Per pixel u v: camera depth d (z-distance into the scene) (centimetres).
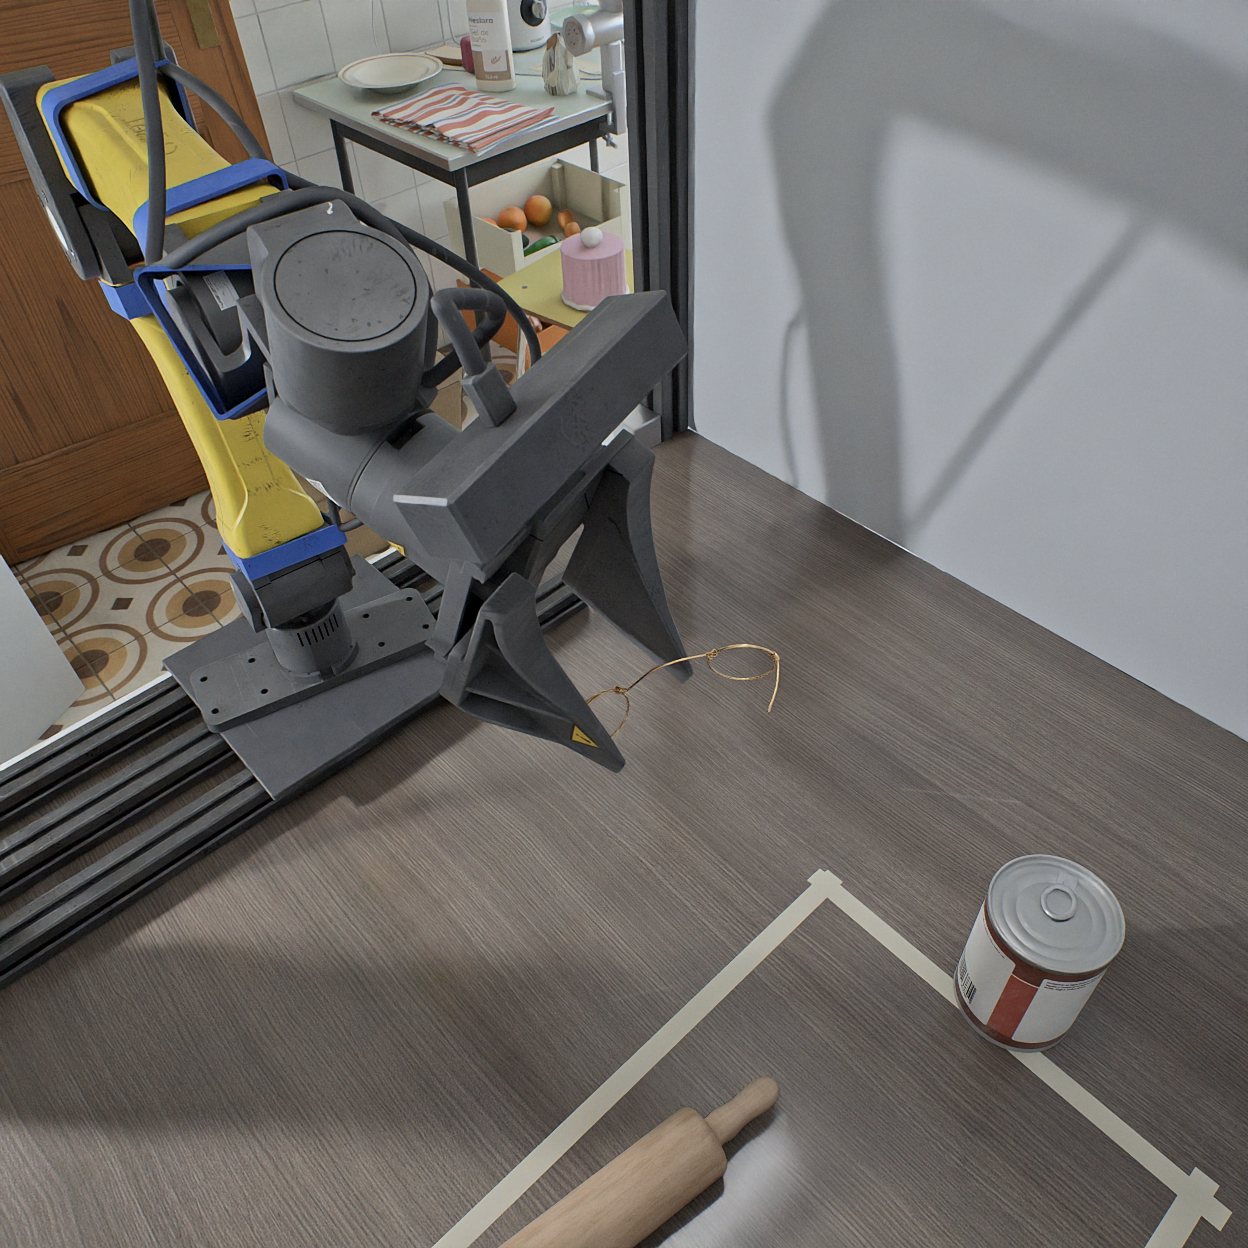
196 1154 61.7
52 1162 61.8
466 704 44.9
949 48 69.4
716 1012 66.5
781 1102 62.3
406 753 82.8
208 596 219.3
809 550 98.1
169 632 212.0
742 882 73.1
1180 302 66.5
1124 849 73.6
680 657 46.9
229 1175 60.8
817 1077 63.3
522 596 37.0
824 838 75.3
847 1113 61.7
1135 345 70.3
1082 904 59.1
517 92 215.0
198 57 192.6
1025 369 77.7
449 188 265.0
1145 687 84.1
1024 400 79.1
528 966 69.3
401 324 35.4
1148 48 60.4
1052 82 65.5
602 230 259.9
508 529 32.2
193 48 191.3
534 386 34.3
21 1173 61.4
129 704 83.9
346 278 35.6
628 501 41.5
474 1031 66.3
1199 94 59.7
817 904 71.6
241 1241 58.3
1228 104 58.8
